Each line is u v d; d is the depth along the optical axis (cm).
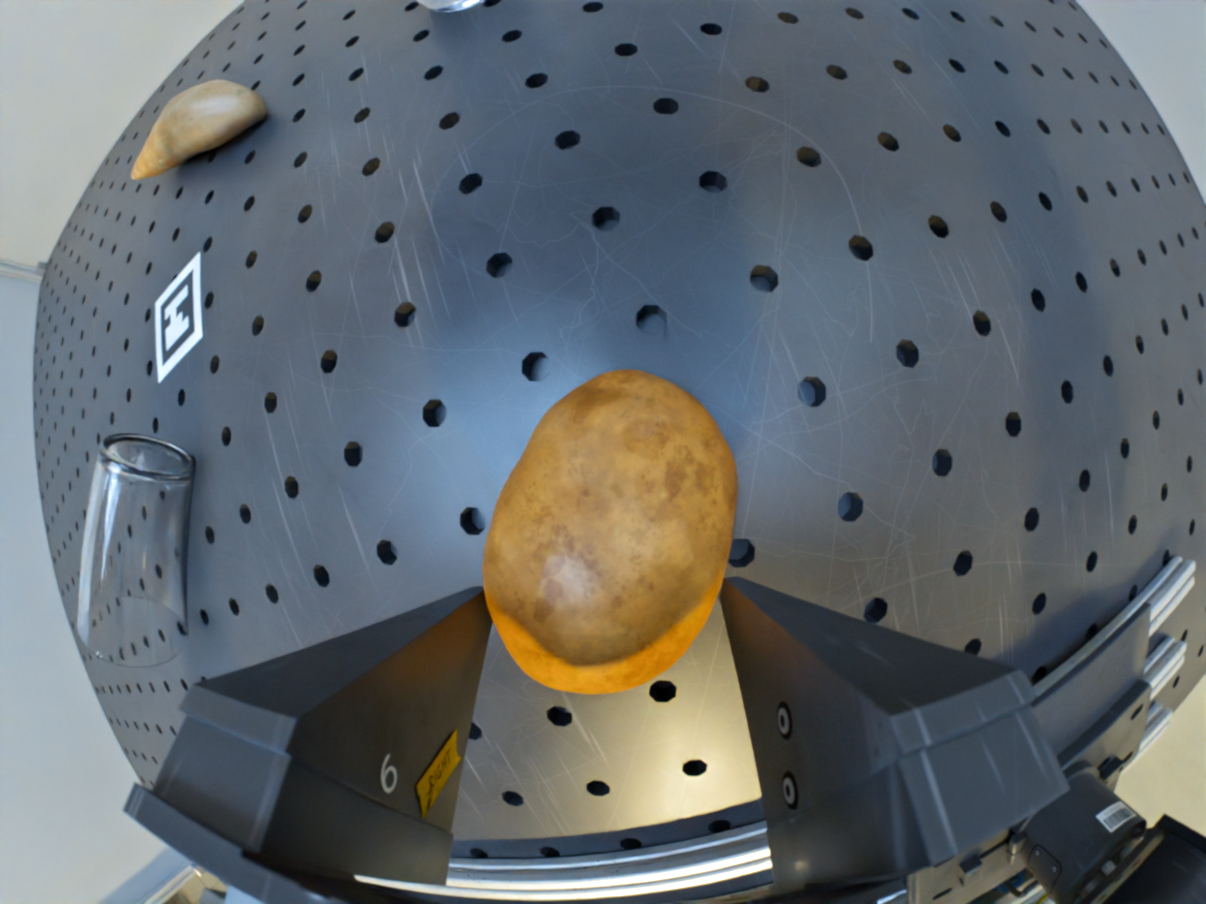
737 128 15.2
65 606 27.3
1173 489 11.6
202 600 20.5
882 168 14.4
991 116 13.0
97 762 22.1
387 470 17.8
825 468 15.4
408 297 17.4
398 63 17.4
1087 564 13.7
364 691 5.6
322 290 18.1
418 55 17.2
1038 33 11.1
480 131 16.8
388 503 17.8
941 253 14.2
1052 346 13.4
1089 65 10.3
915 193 14.2
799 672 6.5
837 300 15.1
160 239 20.8
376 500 17.9
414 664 7.5
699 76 15.3
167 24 16.2
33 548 24.9
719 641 16.1
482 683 17.6
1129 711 9.3
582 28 15.9
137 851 19.5
